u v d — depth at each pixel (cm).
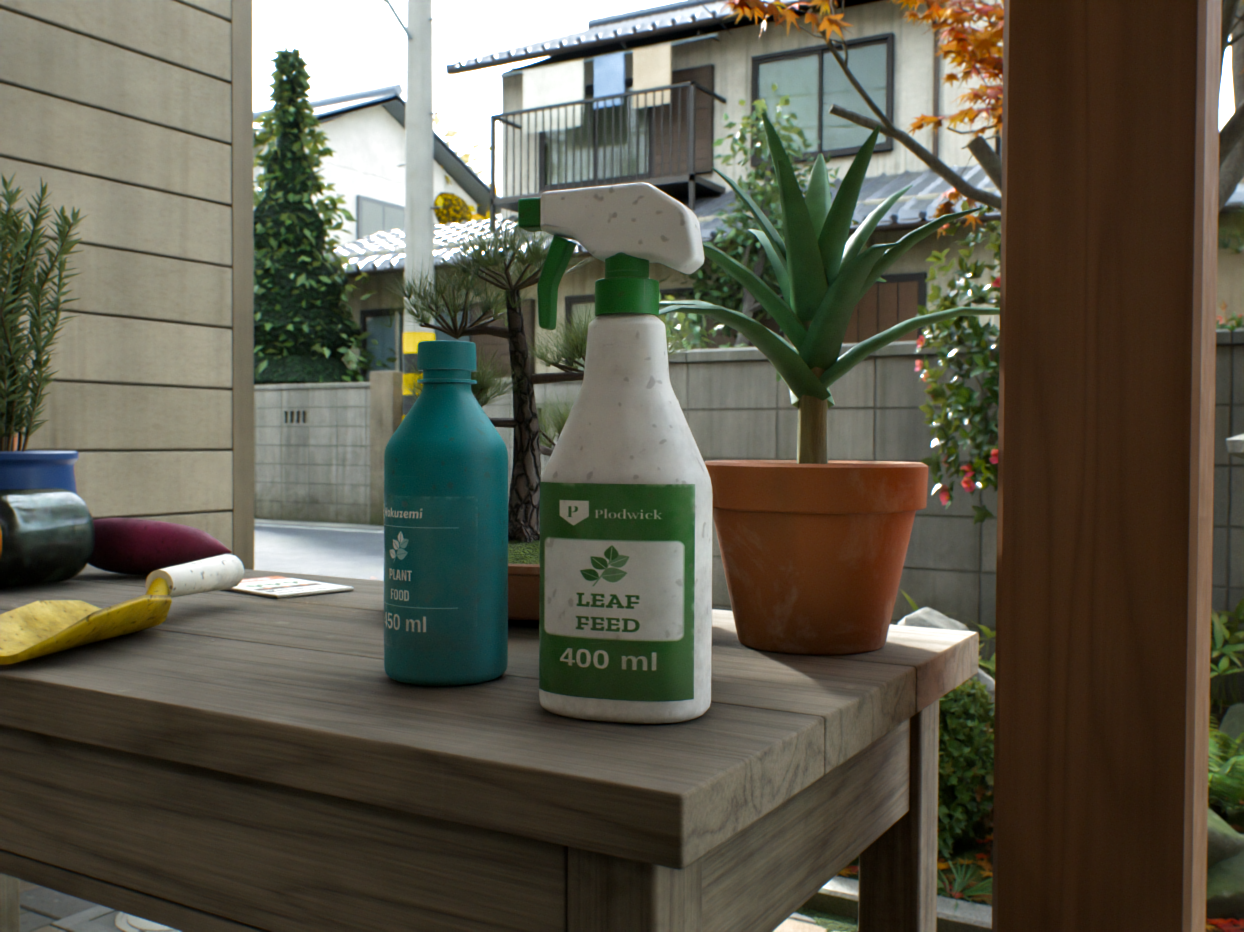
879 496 72.9
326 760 55.1
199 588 90.1
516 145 1567.3
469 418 65.7
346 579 114.6
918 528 442.2
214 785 63.1
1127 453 64.7
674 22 1374.6
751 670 70.3
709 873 55.2
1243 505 387.2
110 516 267.6
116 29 266.6
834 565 73.8
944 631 85.0
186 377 284.6
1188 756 63.6
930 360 438.8
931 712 83.7
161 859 65.4
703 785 47.2
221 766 58.7
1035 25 66.8
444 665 64.4
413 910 56.2
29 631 74.6
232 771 58.3
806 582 74.1
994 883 69.1
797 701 62.0
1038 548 67.2
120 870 67.2
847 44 1324.0
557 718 57.9
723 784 48.7
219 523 293.9
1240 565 388.0
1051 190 66.5
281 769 56.6
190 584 88.4
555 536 57.6
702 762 50.2
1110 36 64.8
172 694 62.9
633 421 57.0
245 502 300.5
